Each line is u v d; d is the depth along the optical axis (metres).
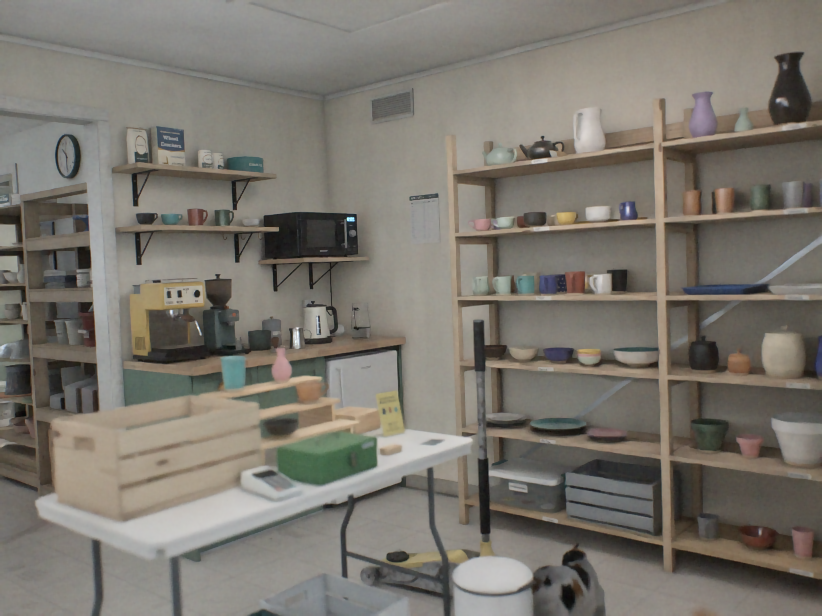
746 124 3.132
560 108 3.919
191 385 3.602
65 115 3.732
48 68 3.684
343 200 4.956
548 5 3.408
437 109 4.424
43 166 5.306
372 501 4.466
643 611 2.953
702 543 3.273
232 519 1.891
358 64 4.270
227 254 4.454
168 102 4.165
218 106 4.405
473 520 4.069
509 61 4.096
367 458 2.287
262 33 3.653
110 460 1.901
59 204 4.847
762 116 3.285
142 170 3.892
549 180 3.984
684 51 3.500
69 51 3.741
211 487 2.089
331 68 4.334
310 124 4.929
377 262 4.797
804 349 3.045
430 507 2.634
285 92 4.751
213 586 3.341
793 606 2.952
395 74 4.522
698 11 3.450
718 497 3.523
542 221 3.718
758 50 3.299
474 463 4.406
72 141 4.958
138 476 1.919
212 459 2.091
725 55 3.387
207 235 4.352
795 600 3.002
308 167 4.917
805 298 2.895
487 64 4.186
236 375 2.510
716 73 3.416
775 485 3.361
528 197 4.071
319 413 2.734
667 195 3.590
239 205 4.516
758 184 3.331
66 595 3.309
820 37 3.145
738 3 3.340
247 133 4.558
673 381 3.314
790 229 3.260
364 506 4.378
